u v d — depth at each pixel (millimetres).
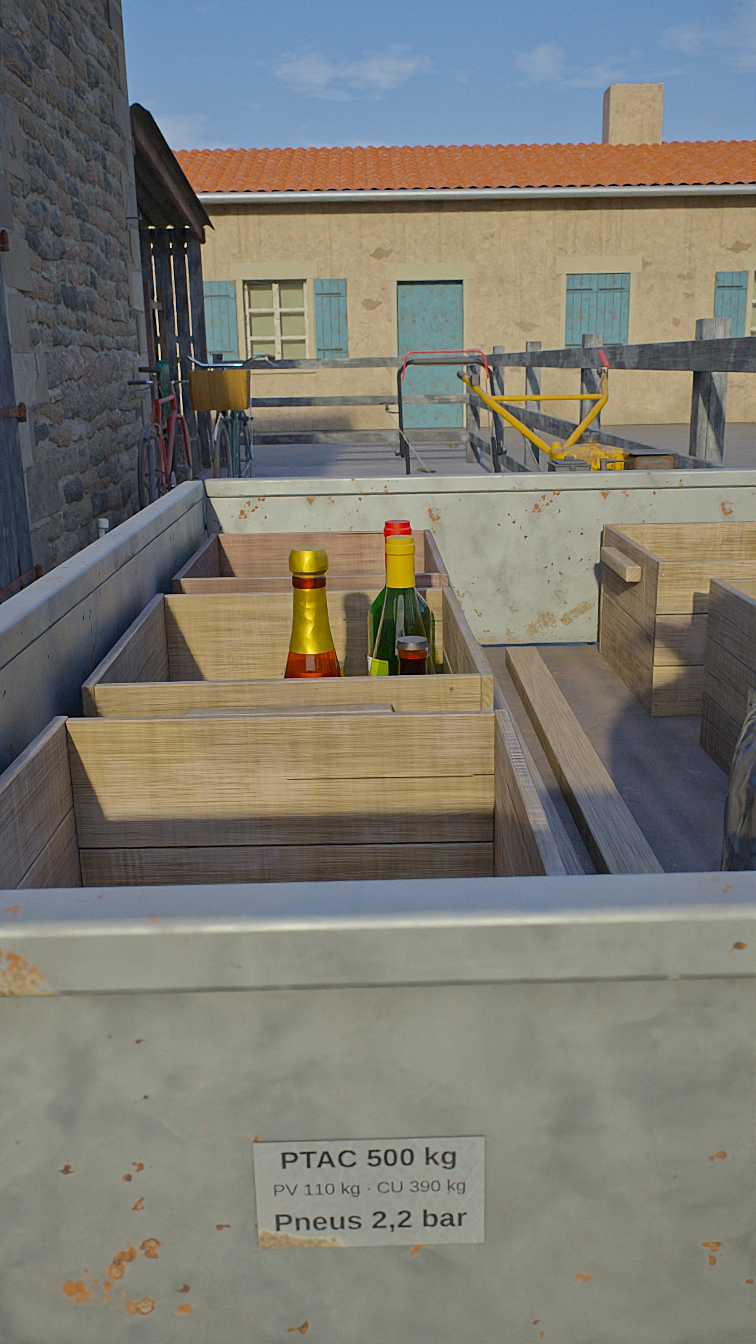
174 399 6971
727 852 598
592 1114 427
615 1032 418
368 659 1289
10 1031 413
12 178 4837
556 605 1924
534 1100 425
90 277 6241
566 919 385
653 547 1834
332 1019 414
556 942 387
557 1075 422
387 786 880
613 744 1439
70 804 877
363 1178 433
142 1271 444
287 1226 438
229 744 870
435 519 1879
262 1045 416
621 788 1292
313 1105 424
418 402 10864
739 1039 419
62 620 989
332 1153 429
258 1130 427
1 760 818
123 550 1235
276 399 10831
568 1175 435
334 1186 433
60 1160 429
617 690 1673
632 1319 455
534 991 412
